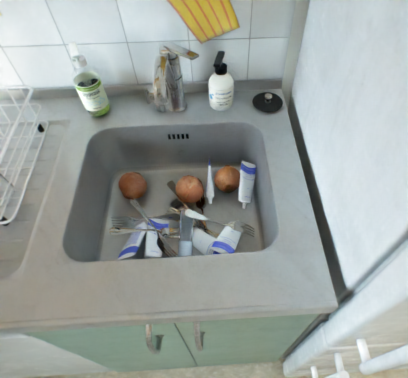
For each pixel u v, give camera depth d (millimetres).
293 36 804
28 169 750
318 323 798
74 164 749
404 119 388
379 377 1276
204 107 865
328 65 623
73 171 737
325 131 657
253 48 812
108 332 676
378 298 474
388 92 420
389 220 433
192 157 927
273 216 696
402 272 409
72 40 766
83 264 606
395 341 696
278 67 861
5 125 832
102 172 869
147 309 559
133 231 782
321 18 648
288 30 779
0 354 811
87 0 696
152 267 603
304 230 648
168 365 1127
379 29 434
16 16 714
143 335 719
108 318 546
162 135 852
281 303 565
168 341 790
